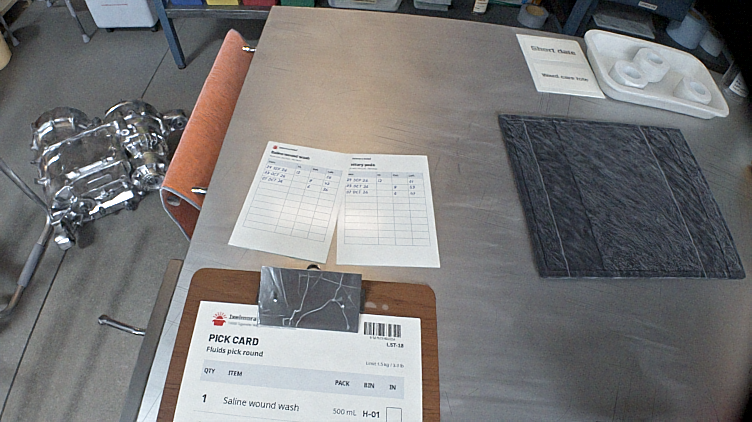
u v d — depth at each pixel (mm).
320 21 565
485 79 503
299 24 562
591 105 484
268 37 546
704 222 392
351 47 534
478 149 444
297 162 433
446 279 367
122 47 1994
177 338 337
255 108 476
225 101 540
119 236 1430
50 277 1349
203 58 1925
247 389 317
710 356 325
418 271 371
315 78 502
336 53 527
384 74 506
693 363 323
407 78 502
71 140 1326
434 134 454
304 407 310
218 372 323
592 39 507
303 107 476
